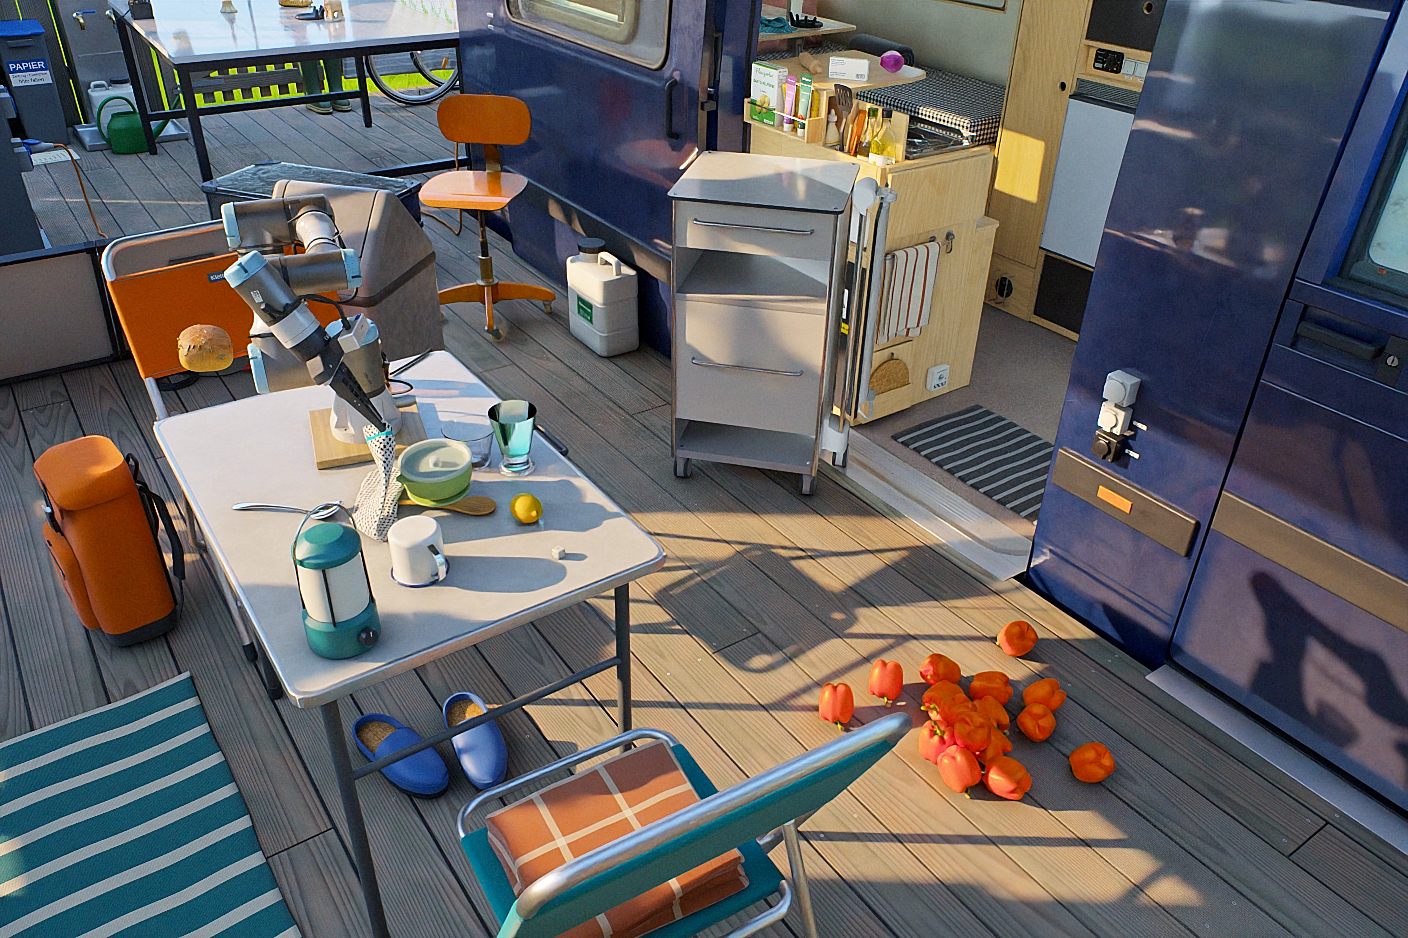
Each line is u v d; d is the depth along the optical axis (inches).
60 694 93.68
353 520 57.18
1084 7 142.72
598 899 44.19
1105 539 101.51
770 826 51.46
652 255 146.01
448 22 200.86
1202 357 87.48
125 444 129.71
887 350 133.22
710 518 118.75
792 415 116.69
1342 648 84.87
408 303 115.18
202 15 202.52
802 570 111.00
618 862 39.05
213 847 80.19
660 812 58.21
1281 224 79.34
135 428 133.01
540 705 93.68
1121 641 104.12
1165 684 97.40
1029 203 159.47
